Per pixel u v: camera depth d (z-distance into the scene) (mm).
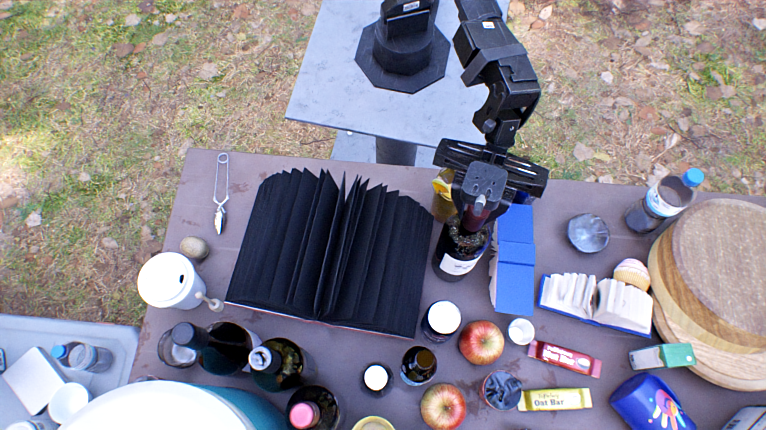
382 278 851
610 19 2244
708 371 846
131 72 2147
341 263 809
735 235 875
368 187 1026
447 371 900
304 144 2024
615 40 2203
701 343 865
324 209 863
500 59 607
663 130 2045
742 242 868
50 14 2255
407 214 885
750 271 840
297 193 850
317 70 1136
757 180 1968
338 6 1200
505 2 1204
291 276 833
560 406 861
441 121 1089
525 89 600
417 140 1073
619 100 2097
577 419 872
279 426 750
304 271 804
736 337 810
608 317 870
